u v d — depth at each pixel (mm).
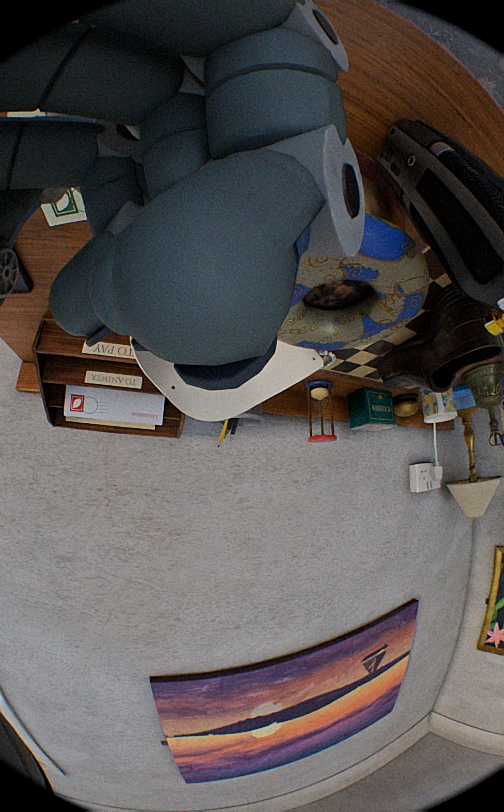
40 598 296
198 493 477
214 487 491
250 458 534
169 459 472
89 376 317
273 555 499
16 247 146
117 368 338
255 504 514
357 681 450
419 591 635
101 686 270
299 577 507
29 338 306
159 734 255
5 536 301
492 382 402
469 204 56
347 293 168
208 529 466
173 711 287
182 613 399
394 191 103
